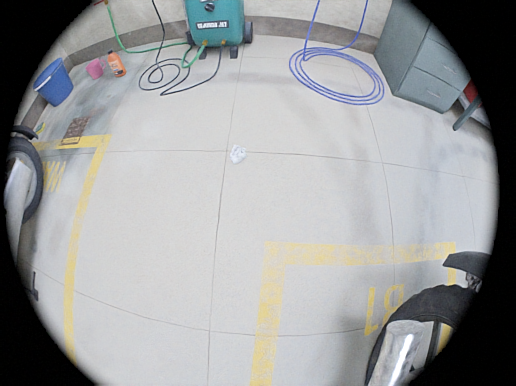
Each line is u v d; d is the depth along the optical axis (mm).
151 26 1080
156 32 1136
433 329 305
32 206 680
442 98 831
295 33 1137
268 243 707
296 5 934
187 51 1102
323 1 868
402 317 424
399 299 607
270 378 528
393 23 777
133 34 1117
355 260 676
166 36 1181
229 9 766
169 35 1176
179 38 1210
